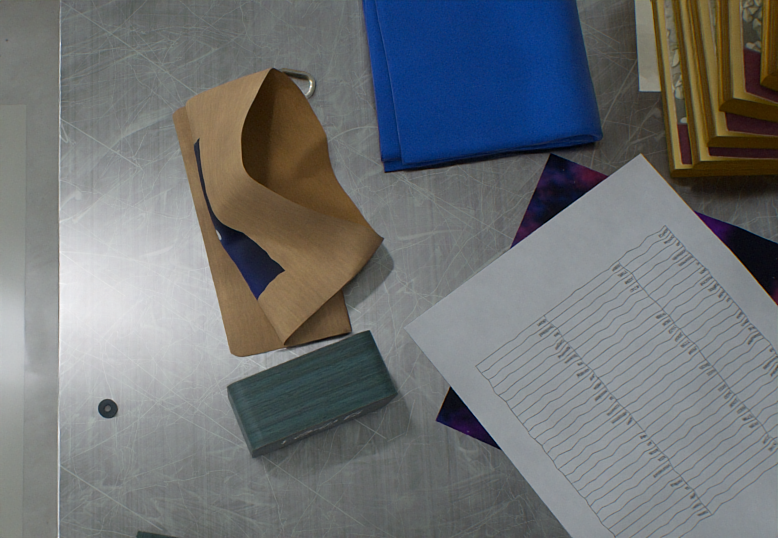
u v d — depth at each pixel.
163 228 0.771
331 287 0.723
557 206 0.757
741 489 0.710
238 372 0.747
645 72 0.773
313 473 0.730
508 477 0.722
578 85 0.752
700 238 0.744
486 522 0.717
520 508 0.718
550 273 0.747
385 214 0.763
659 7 0.761
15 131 1.729
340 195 0.762
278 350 0.748
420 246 0.757
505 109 0.761
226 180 0.707
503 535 0.715
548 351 0.736
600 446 0.720
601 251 0.748
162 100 0.790
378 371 0.668
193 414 0.743
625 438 0.719
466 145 0.757
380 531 0.720
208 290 0.760
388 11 0.781
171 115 0.788
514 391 0.732
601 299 0.741
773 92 0.655
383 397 0.665
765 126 0.682
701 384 0.723
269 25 0.797
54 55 1.752
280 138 0.758
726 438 0.717
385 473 0.727
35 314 1.667
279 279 0.733
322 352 0.673
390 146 0.764
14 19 1.769
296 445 0.735
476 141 0.758
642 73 0.773
